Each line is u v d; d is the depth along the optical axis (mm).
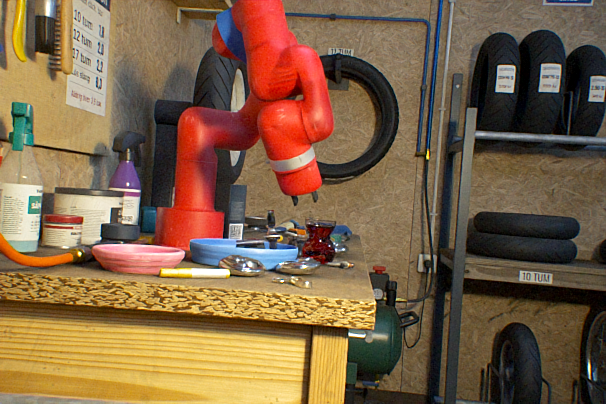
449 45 3213
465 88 3221
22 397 824
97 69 1543
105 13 1571
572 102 2750
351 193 3268
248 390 872
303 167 1122
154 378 882
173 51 2202
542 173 3191
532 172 3195
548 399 2759
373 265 3259
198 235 1306
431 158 3235
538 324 3194
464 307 3223
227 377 874
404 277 3247
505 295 3206
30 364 896
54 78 1337
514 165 3202
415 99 3241
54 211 1308
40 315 895
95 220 1286
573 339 3181
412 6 3243
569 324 3182
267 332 869
